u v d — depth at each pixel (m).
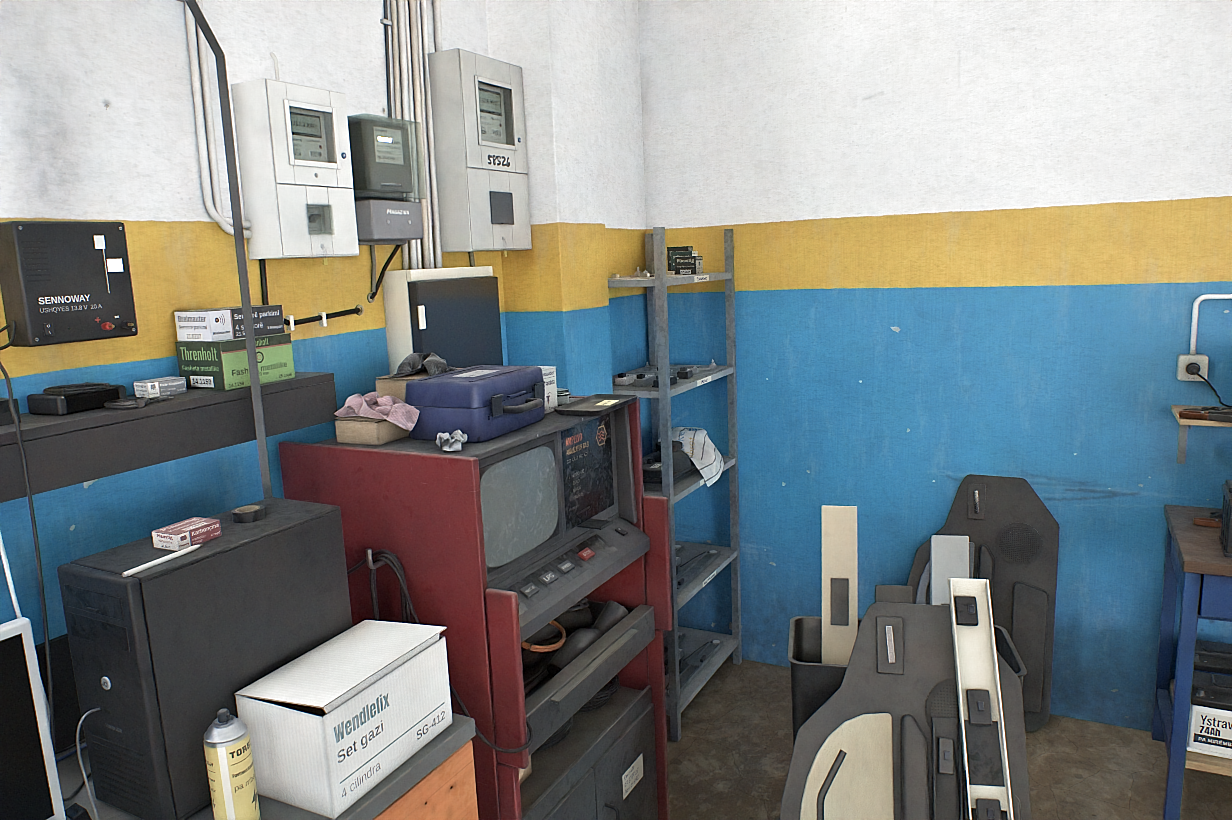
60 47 1.526
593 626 2.307
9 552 1.487
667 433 2.969
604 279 2.897
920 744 1.856
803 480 3.523
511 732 1.742
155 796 1.300
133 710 1.287
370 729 1.402
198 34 1.754
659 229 2.856
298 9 1.994
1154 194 2.796
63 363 1.557
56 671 1.544
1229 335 2.764
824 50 3.202
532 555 1.964
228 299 1.863
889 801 1.855
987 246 3.057
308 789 1.347
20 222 1.417
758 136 3.372
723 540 3.737
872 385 3.329
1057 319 2.992
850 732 1.929
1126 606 3.040
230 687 1.401
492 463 1.812
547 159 2.610
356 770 1.375
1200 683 2.585
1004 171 2.991
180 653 1.317
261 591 1.449
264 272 1.926
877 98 3.144
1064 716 3.200
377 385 2.034
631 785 2.316
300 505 1.613
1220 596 2.400
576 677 1.991
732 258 3.454
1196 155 2.724
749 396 3.571
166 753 1.304
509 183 2.552
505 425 1.902
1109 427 2.972
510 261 2.733
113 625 1.271
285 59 1.968
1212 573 2.382
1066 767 2.887
